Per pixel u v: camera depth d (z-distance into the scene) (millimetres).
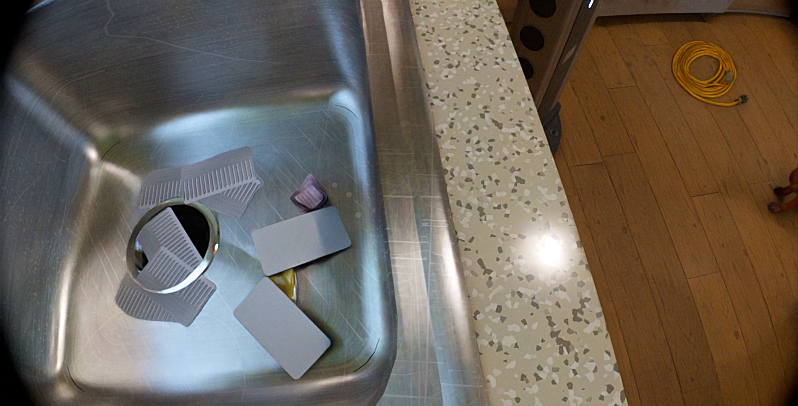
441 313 158
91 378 334
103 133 442
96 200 417
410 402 146
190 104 440
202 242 530
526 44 757
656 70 1366
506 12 1445
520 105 204
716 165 1192
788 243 1067
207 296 367
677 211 1132
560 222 176
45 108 370
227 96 439
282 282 355
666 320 1002
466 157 192
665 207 1140
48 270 356
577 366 150
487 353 154
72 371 336
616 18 1486
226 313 360
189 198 412
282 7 349
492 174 188
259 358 342
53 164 384
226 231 396
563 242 172
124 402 318
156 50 365
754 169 1181
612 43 1427
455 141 196
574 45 810
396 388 148
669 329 991
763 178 1165
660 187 1168
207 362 341
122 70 377
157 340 351
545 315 159
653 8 1371
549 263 168
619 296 1037
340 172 418
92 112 419
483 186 185
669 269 1060
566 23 664
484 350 155
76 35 325
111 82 388
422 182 183
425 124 197
